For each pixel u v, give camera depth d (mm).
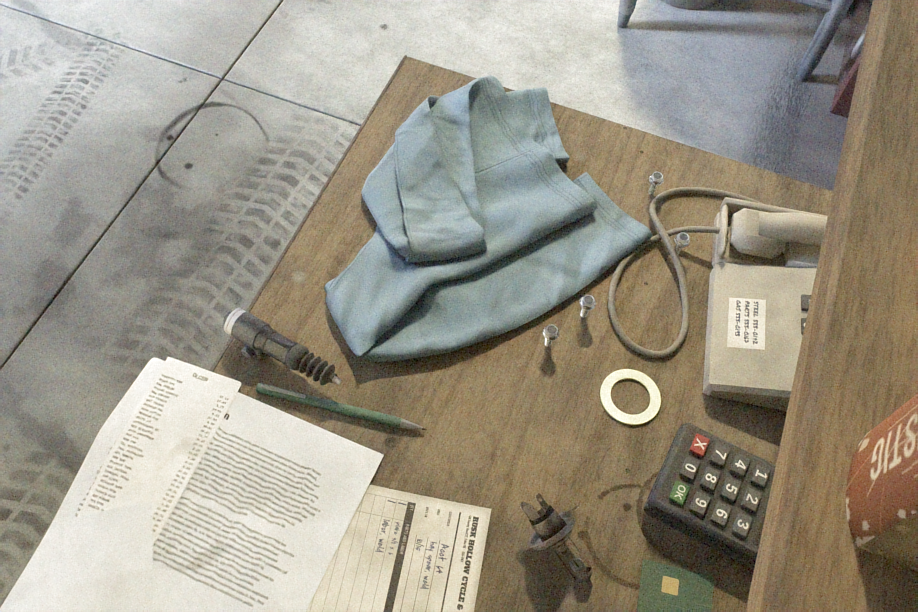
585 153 864
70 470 1441
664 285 785
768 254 762
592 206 809
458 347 731
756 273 760
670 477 657
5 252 1662
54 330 1578
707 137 1888
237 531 651
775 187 850
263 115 1872
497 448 696
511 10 2080
